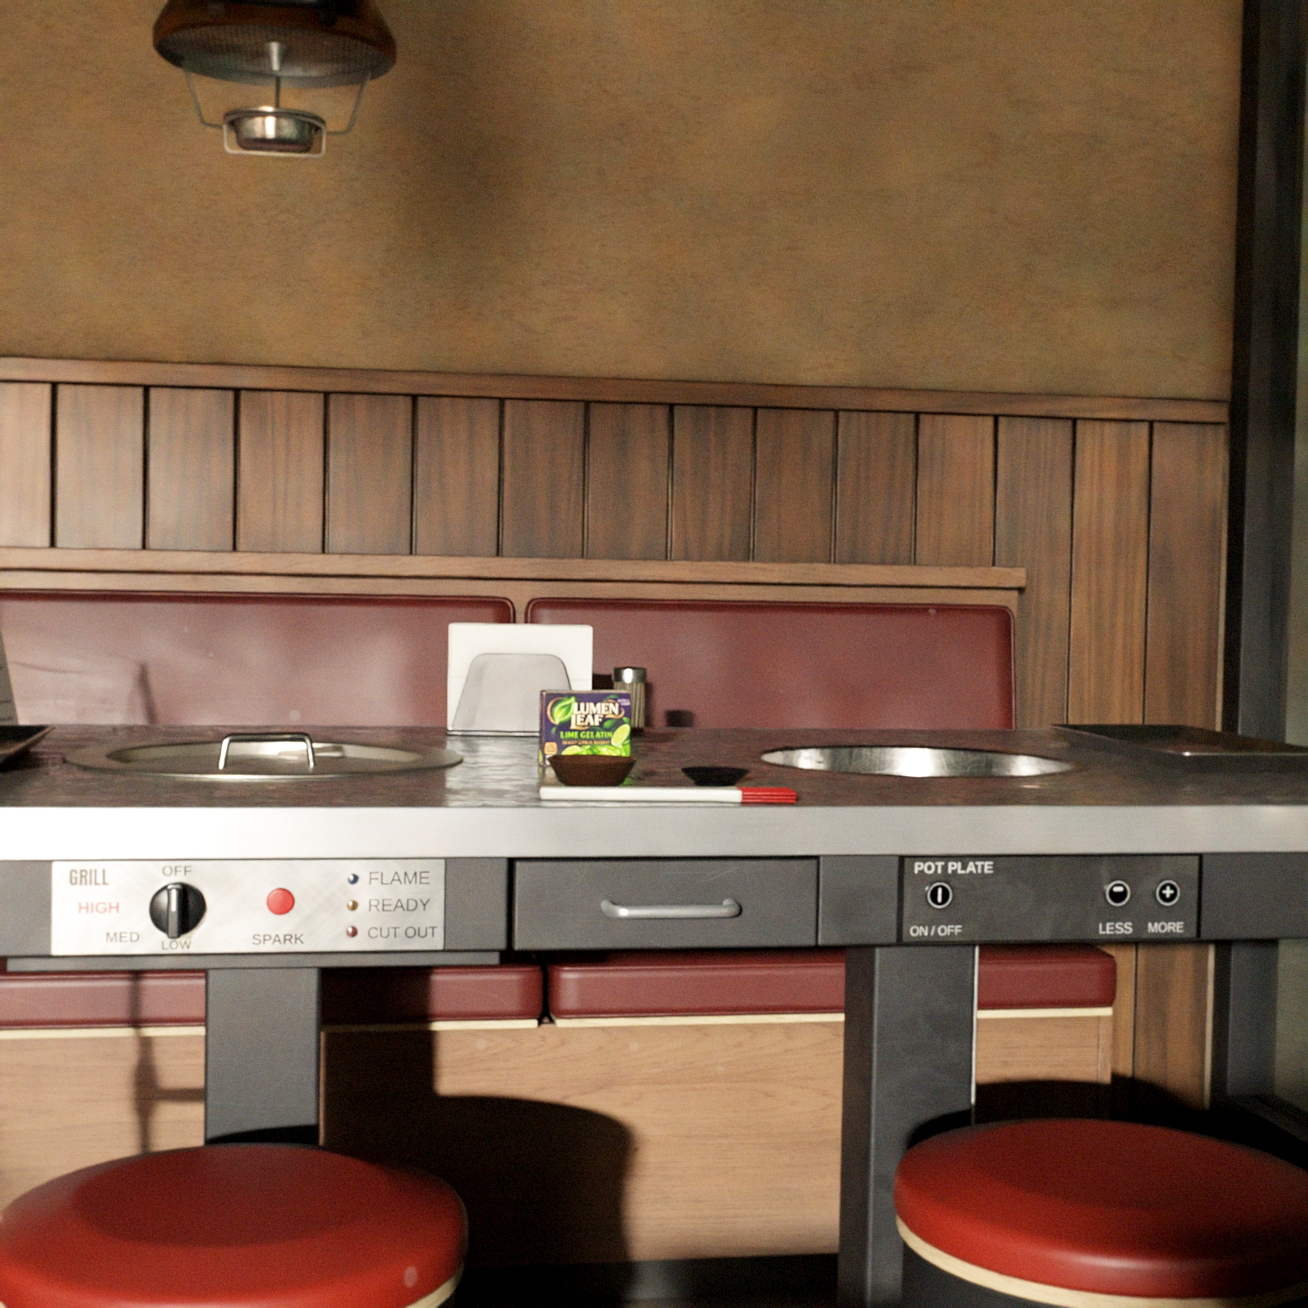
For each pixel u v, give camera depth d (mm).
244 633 2638
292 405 2703
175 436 2677
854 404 2836
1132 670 2935
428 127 2732
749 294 2821
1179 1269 1388
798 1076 2424
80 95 2650
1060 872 1597
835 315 2845
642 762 1890
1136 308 2924
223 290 2693
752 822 1538
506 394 2748
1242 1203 1468
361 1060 2330
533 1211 2373
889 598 2817
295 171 2703
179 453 2679
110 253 2665
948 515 2874
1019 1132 1643
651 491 2796
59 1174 2274
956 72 2861
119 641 2607
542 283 2769
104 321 2668
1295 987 4414
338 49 1847
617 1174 2390
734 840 1536
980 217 2876
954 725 2805
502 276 2759
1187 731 2221
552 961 2365
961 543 2879
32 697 2585
